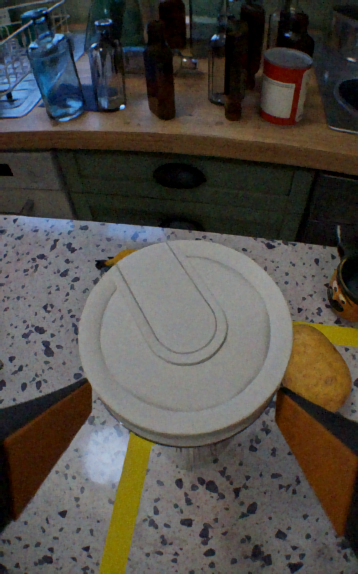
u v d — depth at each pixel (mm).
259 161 611
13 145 620
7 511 75
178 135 553
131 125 570
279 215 706
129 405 136
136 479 346
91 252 517
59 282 490
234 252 174
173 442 141
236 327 155
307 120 566
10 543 304
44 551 302
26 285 490
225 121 566
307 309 450
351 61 701
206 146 561
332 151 517
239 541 306
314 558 289
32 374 416
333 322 438
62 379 412
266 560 293
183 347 148
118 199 755
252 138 536
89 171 712
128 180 713
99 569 293
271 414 379
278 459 351
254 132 546
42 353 431
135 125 570
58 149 665
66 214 805
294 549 297
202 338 150
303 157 539
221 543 306
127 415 133
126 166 686
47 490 339
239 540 307
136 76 680
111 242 526
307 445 110
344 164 531
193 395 139
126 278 169
